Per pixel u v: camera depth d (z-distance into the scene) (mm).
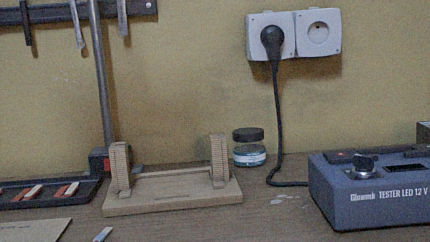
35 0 892
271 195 738
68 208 749
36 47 910
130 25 908
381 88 953
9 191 842
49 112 936
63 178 860
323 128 965
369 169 596
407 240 566
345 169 630
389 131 972
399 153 682
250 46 874
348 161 656
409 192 583
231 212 686
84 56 917
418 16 926
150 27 910
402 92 956
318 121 962
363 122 966
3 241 635
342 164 654
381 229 598
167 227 653
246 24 889
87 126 945
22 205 757
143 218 689
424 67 947
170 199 710
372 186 580
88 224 683
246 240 597
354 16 921
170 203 706
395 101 959
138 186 778
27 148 950
